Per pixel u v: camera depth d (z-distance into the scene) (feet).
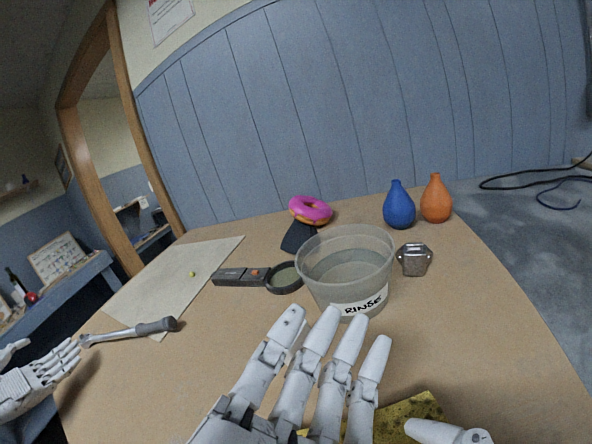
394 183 1.029
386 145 1.542
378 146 1.563
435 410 0.237
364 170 1.696
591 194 0.542
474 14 0.762
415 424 0.176
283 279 1.030
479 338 0.415
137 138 1.958
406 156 1.541
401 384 0.408
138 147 2.019
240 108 1.641
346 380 0.277
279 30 1.236
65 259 2.932
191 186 2.172
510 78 0.922
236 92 1.572
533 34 0.610
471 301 0.542
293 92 1.494
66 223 3.422
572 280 0.333
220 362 0.625
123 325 0.911
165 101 1.716
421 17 0.938
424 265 0.716
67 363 0.443
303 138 1.671
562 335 0.241
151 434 0.327
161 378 0.558
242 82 1.526
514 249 0.625
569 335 0.224
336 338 0.628
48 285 2.124
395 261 0.895
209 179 2.071
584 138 0.776
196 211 2.334
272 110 1.602
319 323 0.330
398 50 1.141
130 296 1.224
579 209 0.536
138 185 6.210
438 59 1.083
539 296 0.391
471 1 0.705
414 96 1.293
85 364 0.587
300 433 0.276
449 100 1.221
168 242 6.717
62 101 1.960
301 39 1.254
